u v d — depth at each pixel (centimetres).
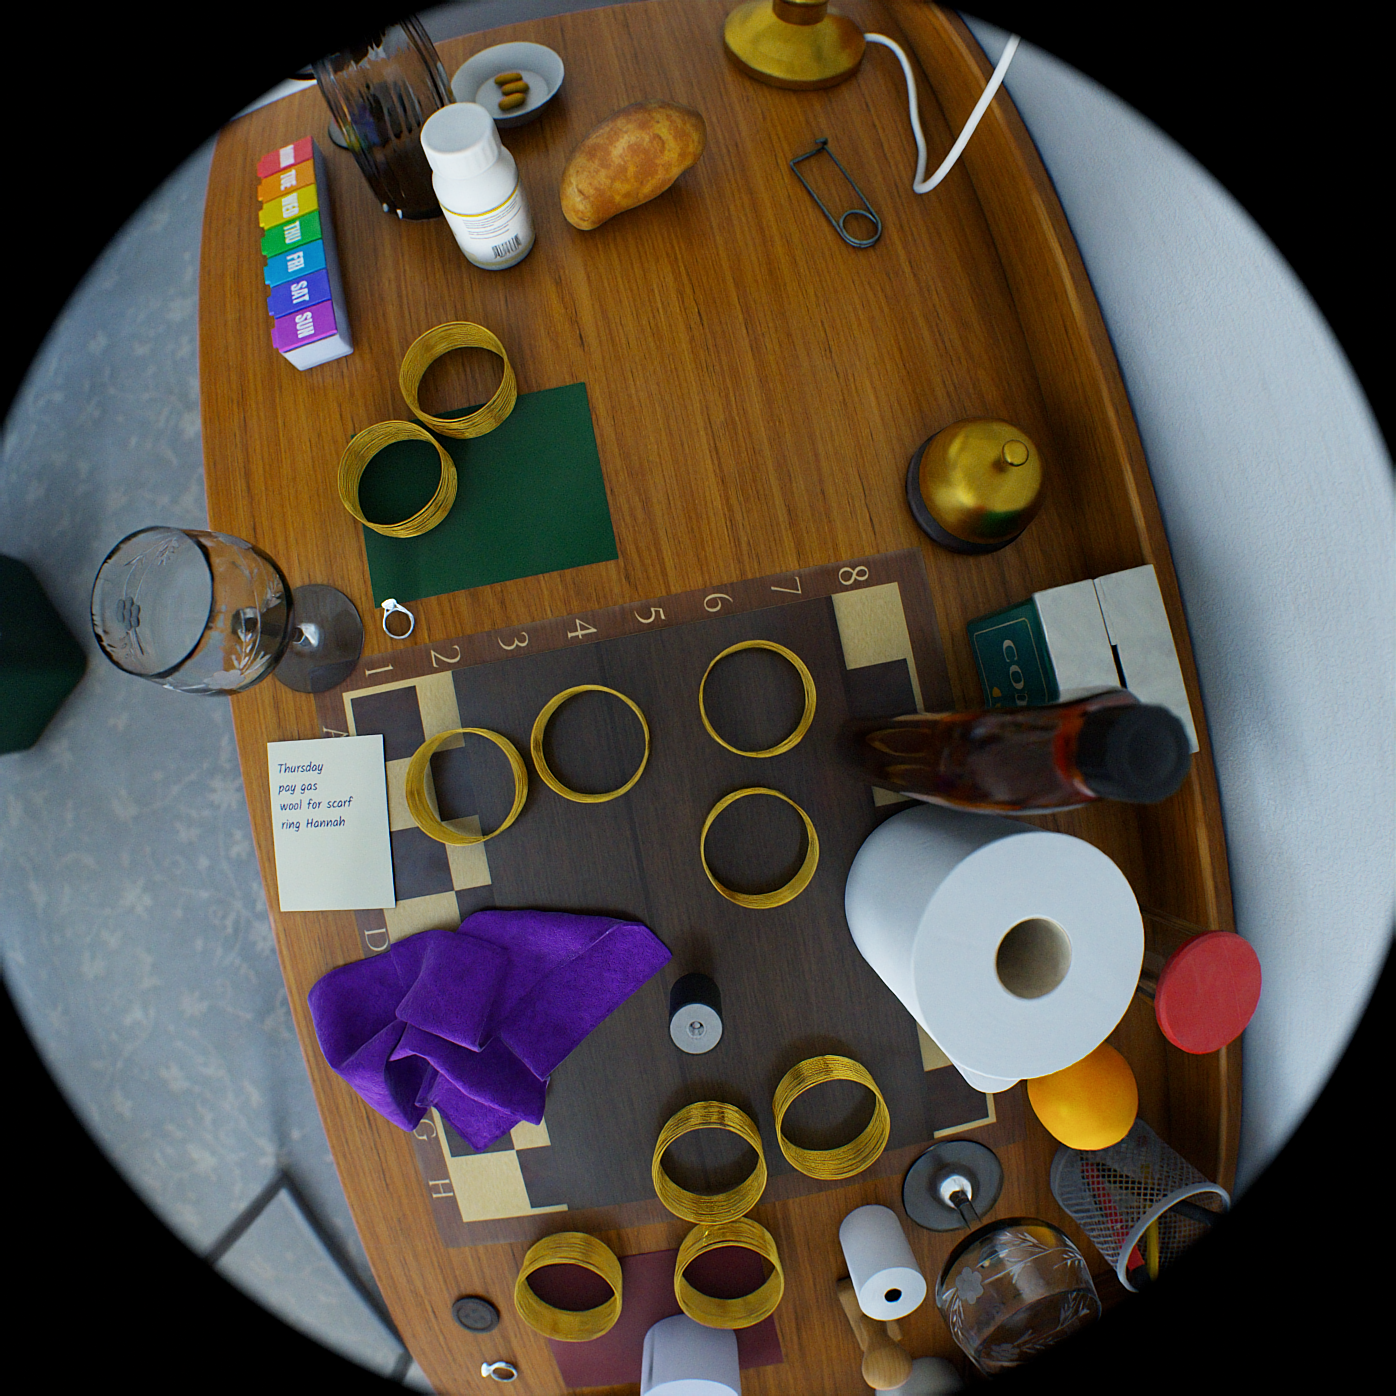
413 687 40.1
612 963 39.2
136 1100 110.8
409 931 39.6
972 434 36.0
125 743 113.4
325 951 39.5
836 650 40.2
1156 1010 27.8
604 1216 39.0
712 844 39.7
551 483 40.6
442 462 37.9
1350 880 25.7
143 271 117.0
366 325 41.0
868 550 40.6
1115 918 28.5
